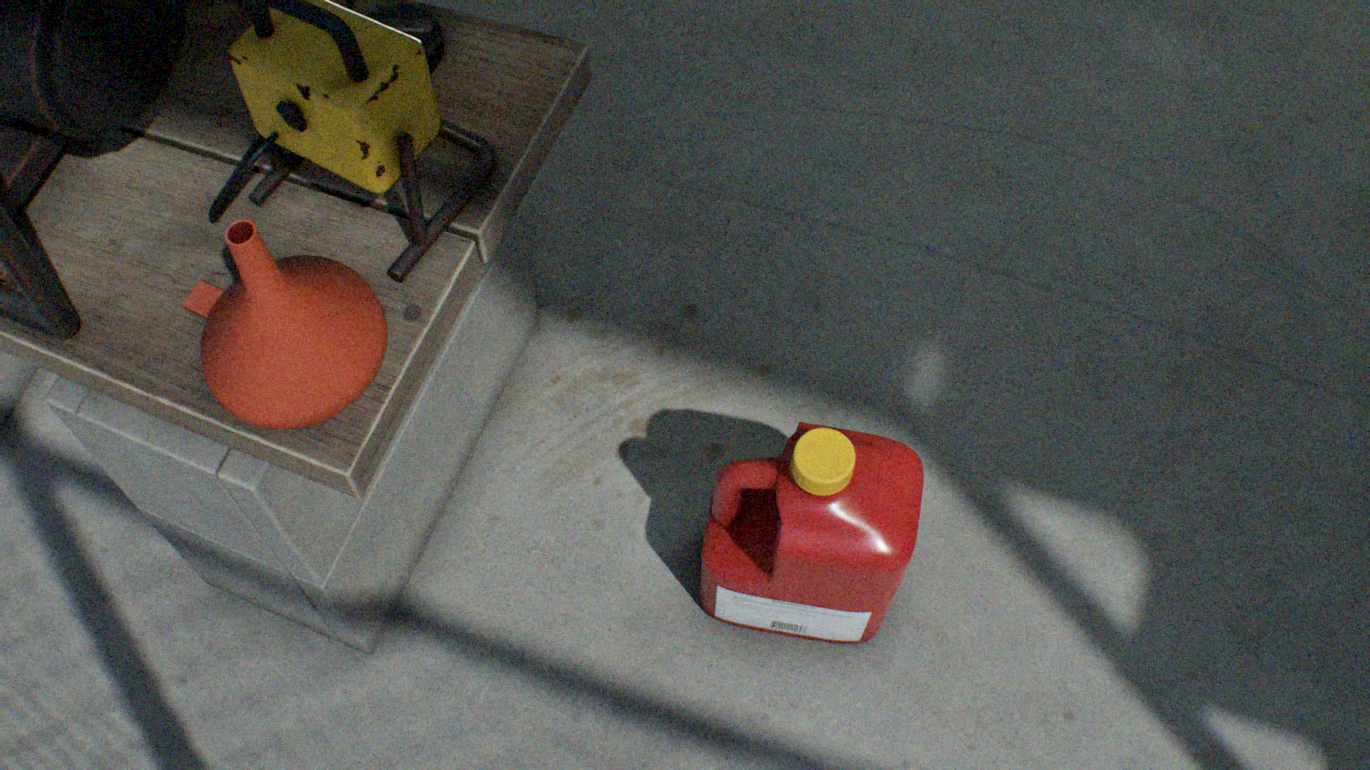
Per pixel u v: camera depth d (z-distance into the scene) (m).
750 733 1.139
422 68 0.773
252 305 0.772
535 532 1.231
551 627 1.186
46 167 0.882
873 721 1.144
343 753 1.126
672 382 1.309
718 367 1.317
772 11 1.556
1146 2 1.581
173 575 1.205
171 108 0.940
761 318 1.345
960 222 1.405
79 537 1.222
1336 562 1.212
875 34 1.540
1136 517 1.238
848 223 1.403
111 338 0.842
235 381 0.795
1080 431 1.283
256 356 0.784
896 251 1.386
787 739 1.136
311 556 0.964
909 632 1.184
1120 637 1.179
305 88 0.748
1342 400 1.301
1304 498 1.246
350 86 0.744
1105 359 1.324
